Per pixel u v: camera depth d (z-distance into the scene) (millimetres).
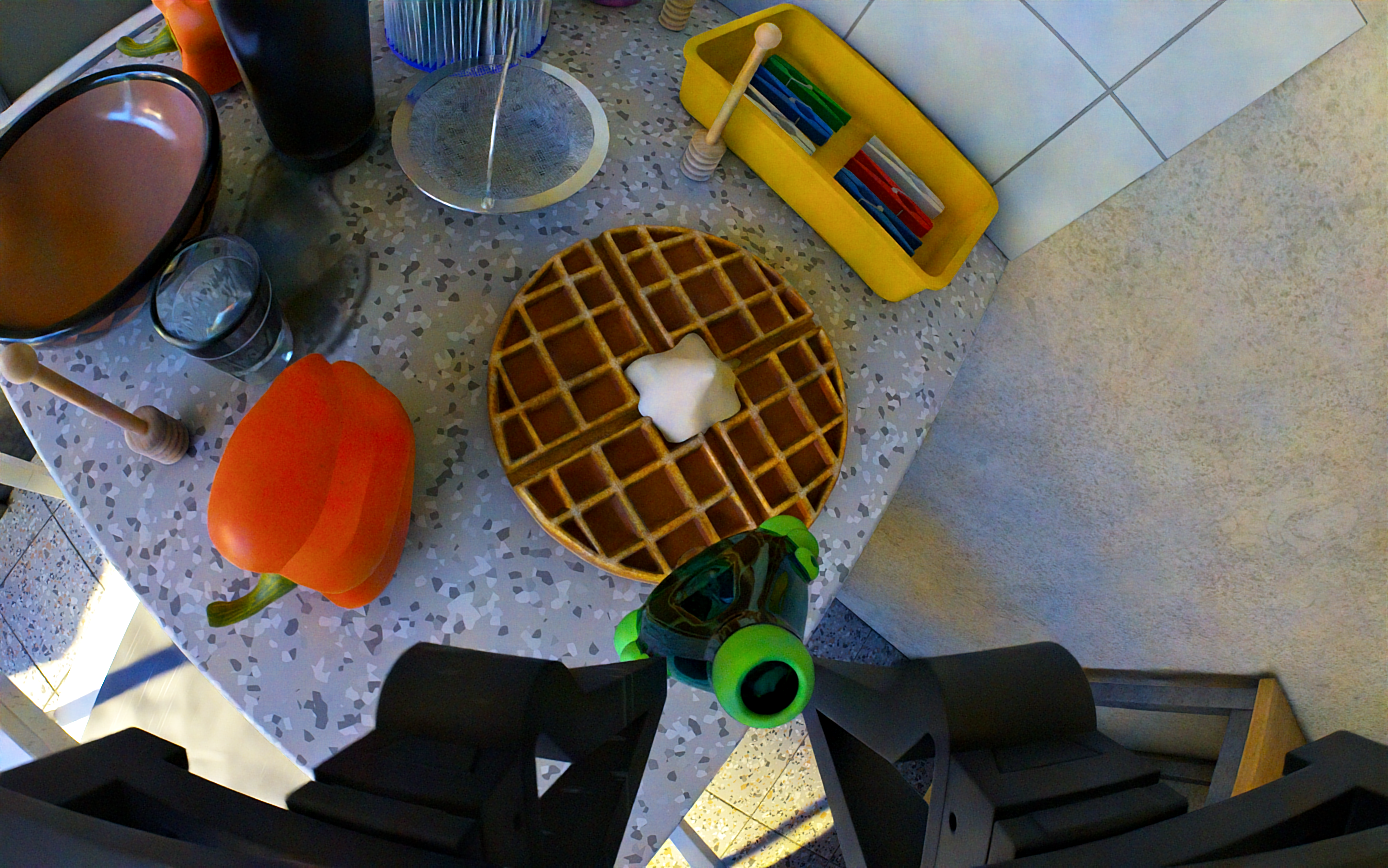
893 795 83
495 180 277
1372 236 194
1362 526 298
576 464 242
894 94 344
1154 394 394
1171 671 623
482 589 226
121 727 518
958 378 540
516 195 256
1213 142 241
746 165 335
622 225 295
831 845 1054
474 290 259
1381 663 339
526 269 271
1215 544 439
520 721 56
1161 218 299
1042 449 528
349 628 203
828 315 323
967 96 327
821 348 299
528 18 276
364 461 164
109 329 156
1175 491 439
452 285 256
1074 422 476
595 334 255
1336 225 210
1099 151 293
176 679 575
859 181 345
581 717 73
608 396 255
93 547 735
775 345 292
